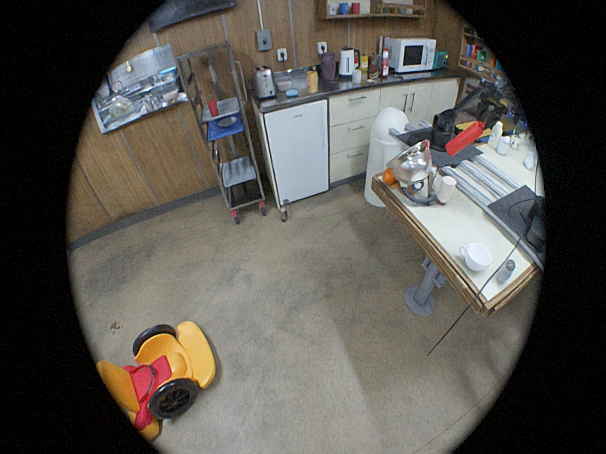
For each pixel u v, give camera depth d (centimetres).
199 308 156.8
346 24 190.9
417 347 125.5
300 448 99.3
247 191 216.4
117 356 133.7
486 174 106.8
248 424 107.9
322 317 144.8
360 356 126.5
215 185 243.3
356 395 113.2
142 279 178.6
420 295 136.2
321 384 118.7
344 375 120.6
